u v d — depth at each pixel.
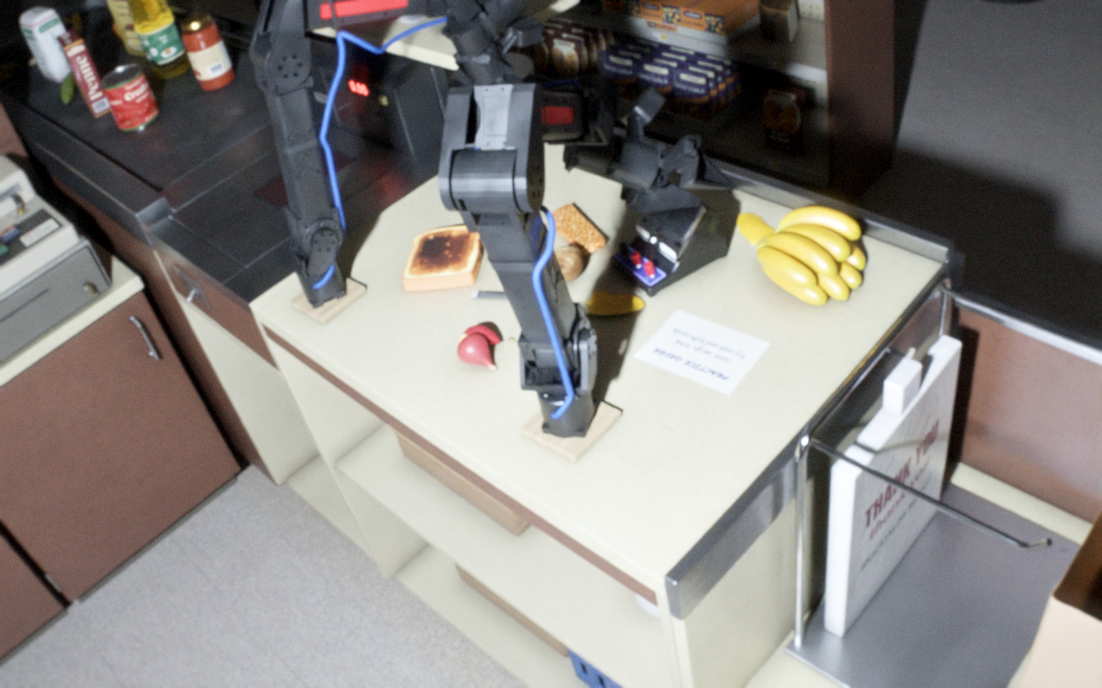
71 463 1.971
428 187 1.653
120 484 2.078
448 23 1.372
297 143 1.290
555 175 1.607
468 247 1.458
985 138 2.970
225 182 1.816
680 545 1.013
